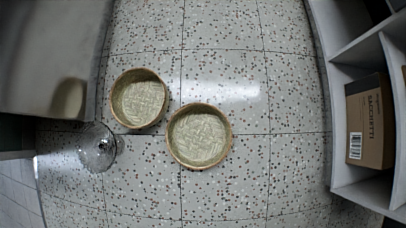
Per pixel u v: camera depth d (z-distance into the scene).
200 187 0.671
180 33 0.737
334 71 0.595
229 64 0.720
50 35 0.330
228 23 0.741
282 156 0.680
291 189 0.664
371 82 0.427
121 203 0.664
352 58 0.527
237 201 0.663
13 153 0.518
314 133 0.687
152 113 0.701
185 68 0.720
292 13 0.749
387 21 0.258
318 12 0.625
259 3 0.755
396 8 0.201
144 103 0.705
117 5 0.764
